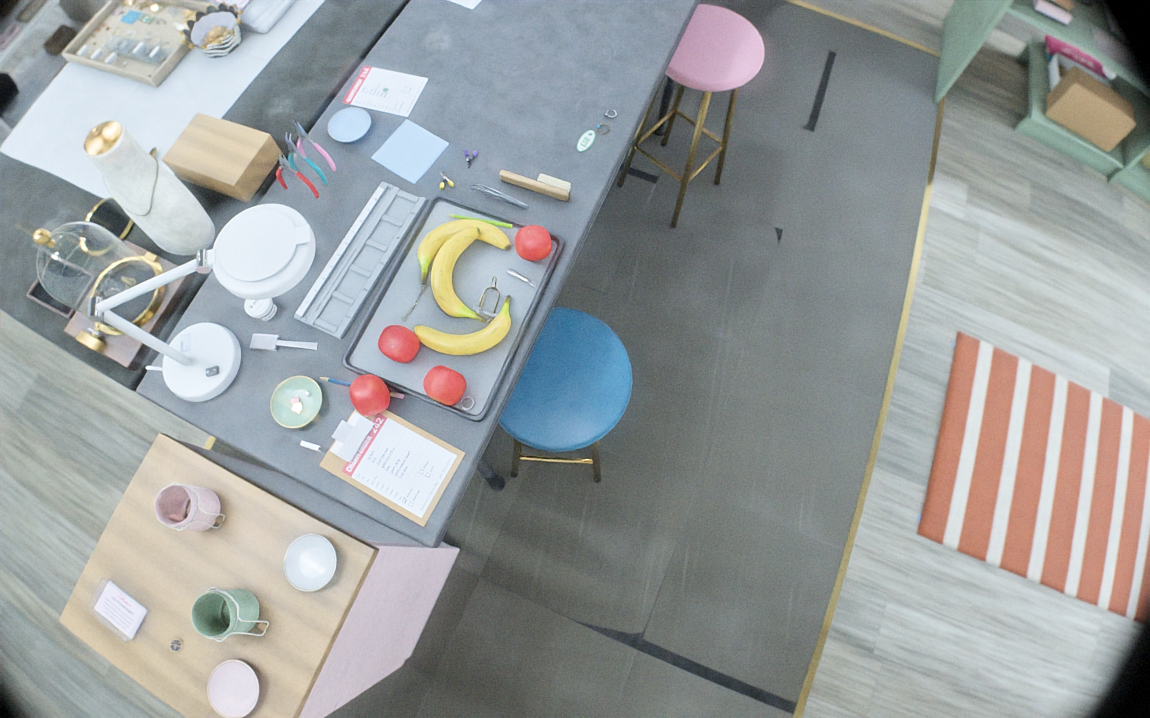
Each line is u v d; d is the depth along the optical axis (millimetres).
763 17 2413
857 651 1558
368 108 1113
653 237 2030
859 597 1610
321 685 903
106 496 1734
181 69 1172
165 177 873
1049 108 2063
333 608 837
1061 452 1734
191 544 869
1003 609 1578
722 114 2218
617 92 1116
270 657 812
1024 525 1657
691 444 1776
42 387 1866
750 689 1534
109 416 1828
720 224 2045
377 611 1068
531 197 1034
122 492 1740
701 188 2099
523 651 1580
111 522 880
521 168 1056
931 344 1877
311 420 897
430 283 972
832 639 1572
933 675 1524
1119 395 1799
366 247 998
